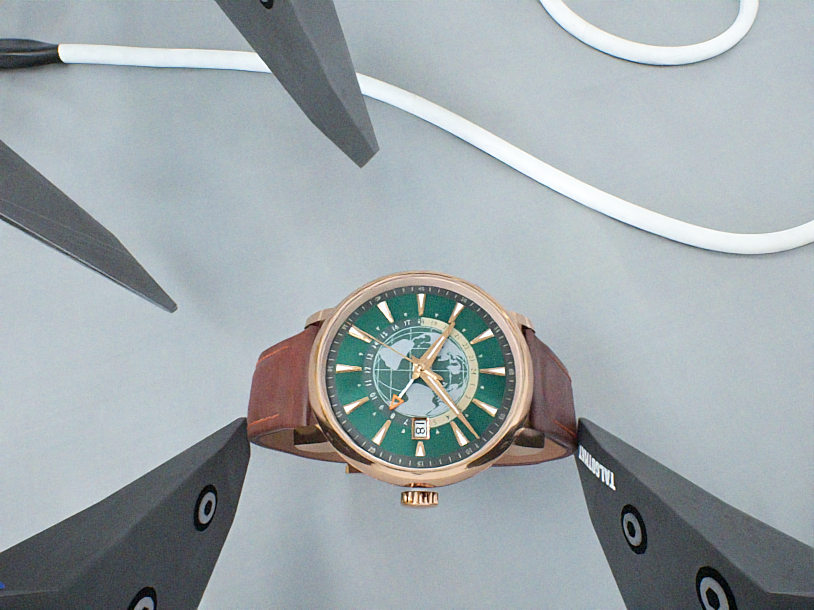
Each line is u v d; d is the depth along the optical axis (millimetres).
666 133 201
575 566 140
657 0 232
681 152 198
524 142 198
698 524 81
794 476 151
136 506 86
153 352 163
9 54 200
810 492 149
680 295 173
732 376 163
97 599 74
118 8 224
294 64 115
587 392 160
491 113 204
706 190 191
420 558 141
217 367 161
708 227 184
